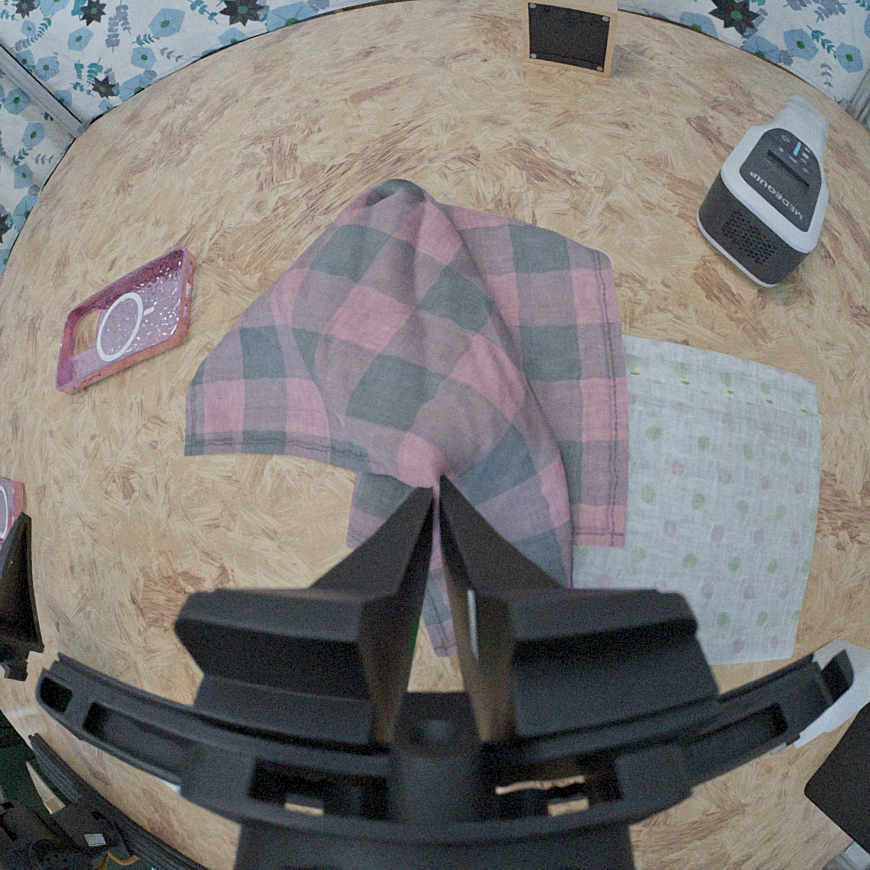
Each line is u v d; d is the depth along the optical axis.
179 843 0.165
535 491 0.156
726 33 0.199
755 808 0.116
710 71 0.207
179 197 0.254
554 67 0.224
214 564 0.197
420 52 0.247
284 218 0.227
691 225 0.187
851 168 0.170
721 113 0.197
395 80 0.241
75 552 0.217
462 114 0.223
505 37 0.239
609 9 0.149
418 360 0.144
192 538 0.201
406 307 0.160
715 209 0.155
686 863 0.115
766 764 0.125
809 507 0.149
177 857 0.154
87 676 0.053
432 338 0.151
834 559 0.143
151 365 0.226
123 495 0.214
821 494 0.152
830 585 0.141
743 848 0.104
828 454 0.154
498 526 0.163
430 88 0.234
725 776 0.131
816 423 0.154
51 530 0.225
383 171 0.222
